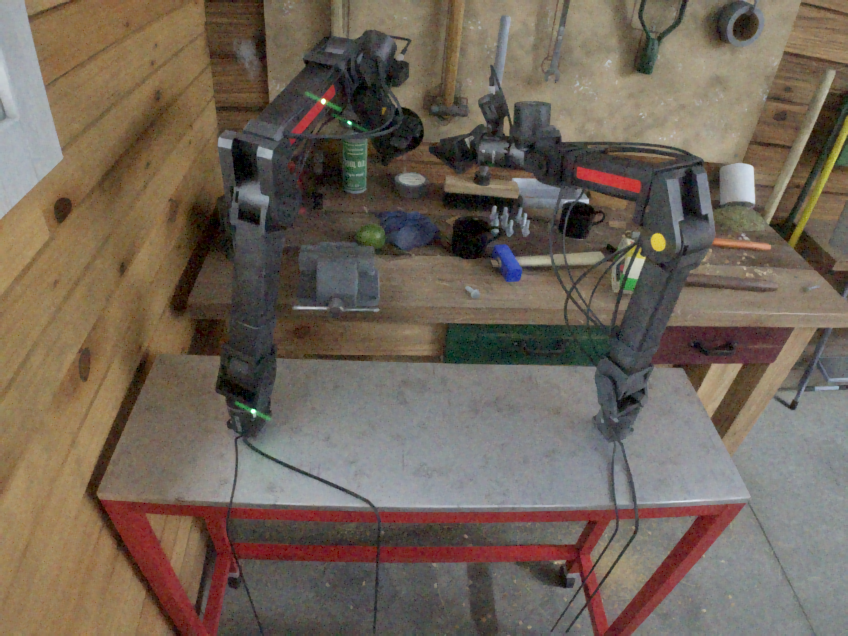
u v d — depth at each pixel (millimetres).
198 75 1275
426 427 897
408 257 1285
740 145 1569
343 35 1287
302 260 1027
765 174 1654
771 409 2221
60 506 689
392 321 1160
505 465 848
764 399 1489
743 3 1282
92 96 759
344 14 1257
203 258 1379
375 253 1289
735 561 1659
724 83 1448
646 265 739
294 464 821
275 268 764
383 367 1000
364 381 969
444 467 837
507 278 1222
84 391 768
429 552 1434
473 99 1450
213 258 1226
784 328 1297
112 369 864
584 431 912
